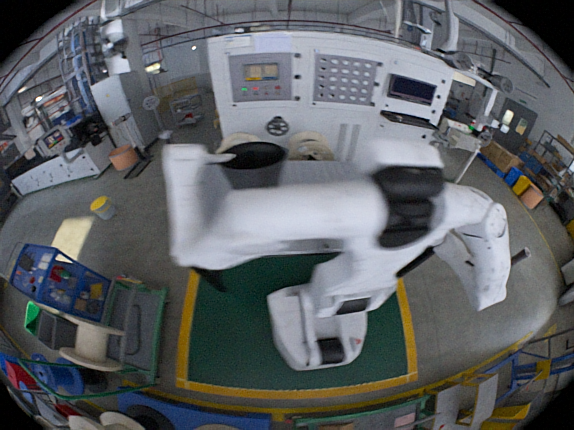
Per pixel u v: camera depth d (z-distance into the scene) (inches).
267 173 35.64
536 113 75.28
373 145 9.80
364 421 25.60
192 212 18.85
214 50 42.22
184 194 18.47
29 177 90.64
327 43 40.74
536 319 35.42
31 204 95.41
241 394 36.36
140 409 23.72
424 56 37.78
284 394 36.69
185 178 18.56
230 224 11.92
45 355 27.78
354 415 27.07
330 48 42.51
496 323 41.92
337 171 47.92
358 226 10.55
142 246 68.85
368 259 13.72
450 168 108.46
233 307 54.60
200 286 58.85
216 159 26.10
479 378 25.78
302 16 157.04
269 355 44.97
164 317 51.16
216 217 37.85
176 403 31.64
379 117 66.75
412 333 46.57
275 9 120.70
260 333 49.42
